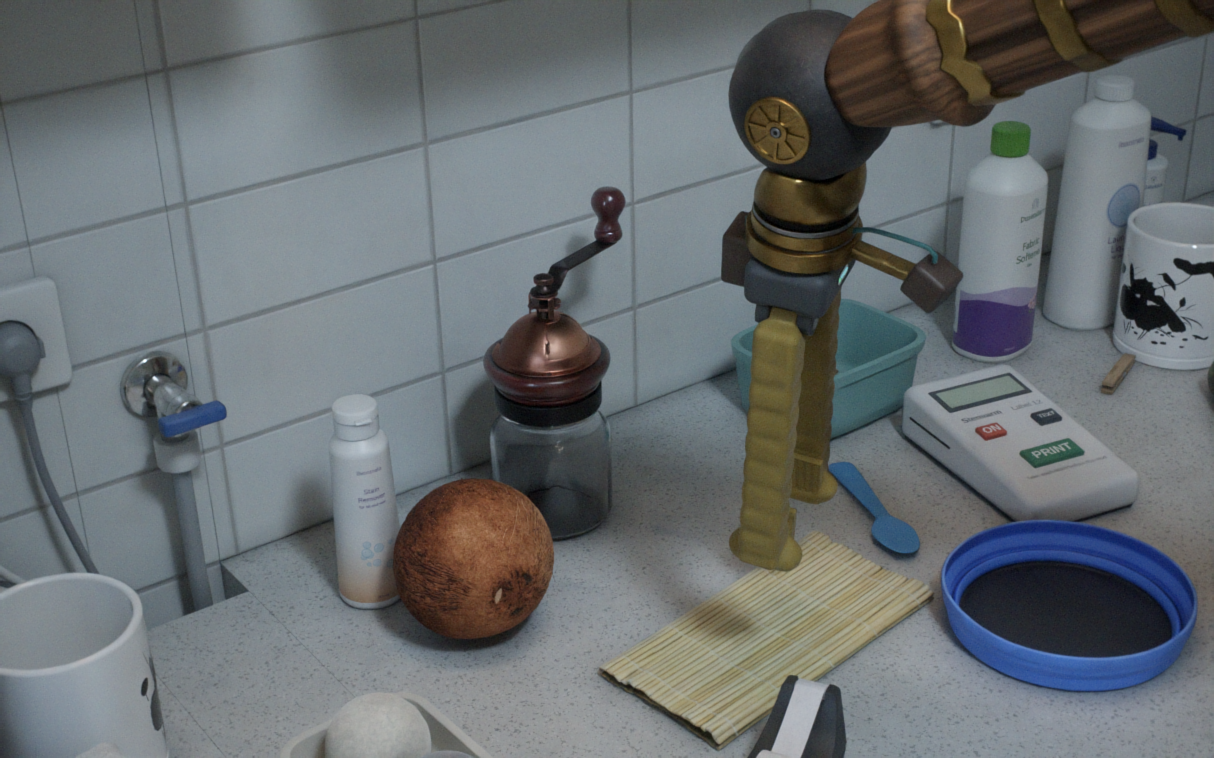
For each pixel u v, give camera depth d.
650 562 1.337
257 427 1.325
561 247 1.443
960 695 1.180
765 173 0.968
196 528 1.284
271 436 1.336
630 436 1.517
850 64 0.902
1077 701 1.171
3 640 1.099
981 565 1.301
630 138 1.444
